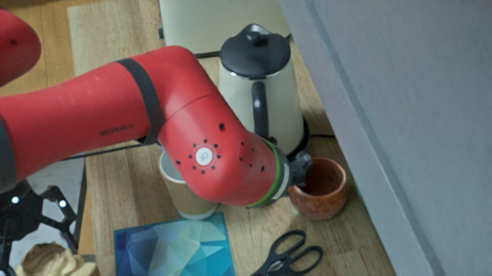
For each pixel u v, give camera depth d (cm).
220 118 97.2
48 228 147.9
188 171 96.7
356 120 60.3
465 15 38.9
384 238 59.4
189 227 130.3
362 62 58.3
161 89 97.8
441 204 47.8
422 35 45.1
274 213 131.2
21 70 112.6
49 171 157.8
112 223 132.2
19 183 105.9
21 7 329.8
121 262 126.4
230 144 95.4
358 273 122.1
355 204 131.4
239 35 131.1
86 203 254.3
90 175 140.0
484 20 37.0
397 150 54.2
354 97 61.4
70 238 111.6
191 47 157.3
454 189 45.2
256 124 120.8
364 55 57.4
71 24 170.5
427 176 49.3
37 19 323.4
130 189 137.0
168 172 129.5
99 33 167.7
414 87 48.2
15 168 87.8
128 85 95.8
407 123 50.9
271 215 131.0
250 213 131.6
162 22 157.0
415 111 48.9
